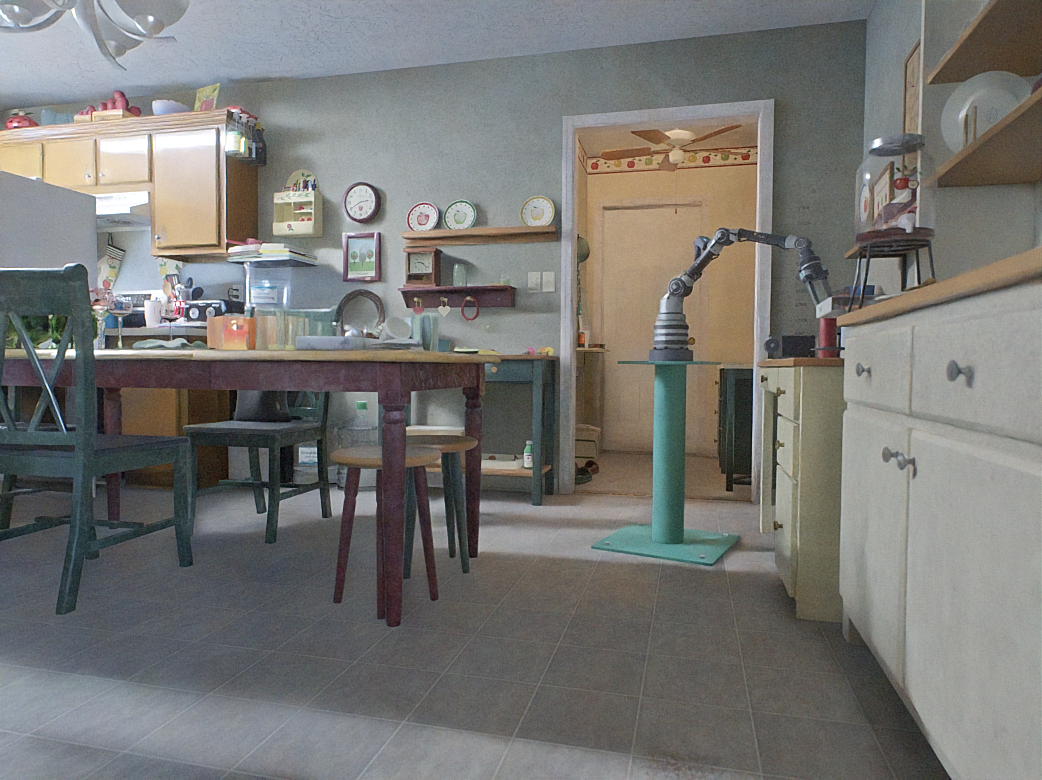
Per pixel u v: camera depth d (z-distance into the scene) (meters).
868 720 1.381
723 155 5.381
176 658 1.645
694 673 1.587
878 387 1.436
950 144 1.618
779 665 1.633
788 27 3.479
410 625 1.866
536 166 3.817
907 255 2.684
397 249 4.035
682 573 2.358
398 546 1.843
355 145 4.081
